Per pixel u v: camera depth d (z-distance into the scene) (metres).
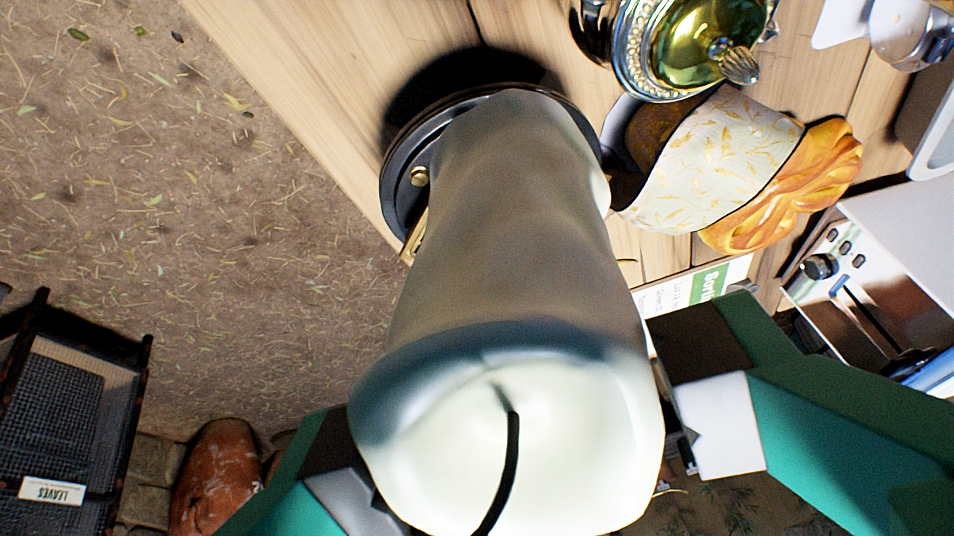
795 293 0.600
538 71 0.321
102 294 1.577
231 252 1.560
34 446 1.289
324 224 1.557
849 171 0.424
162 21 1.005
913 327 0.454
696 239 0.525
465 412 0.070
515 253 0.069
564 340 0.056
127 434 1.544
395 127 0.330
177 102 1.143
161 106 1.142
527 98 0.142
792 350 0.054
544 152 0.119
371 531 0.074
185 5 0.246
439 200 0.124
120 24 0.992
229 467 2.233
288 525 0.067
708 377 0.056
